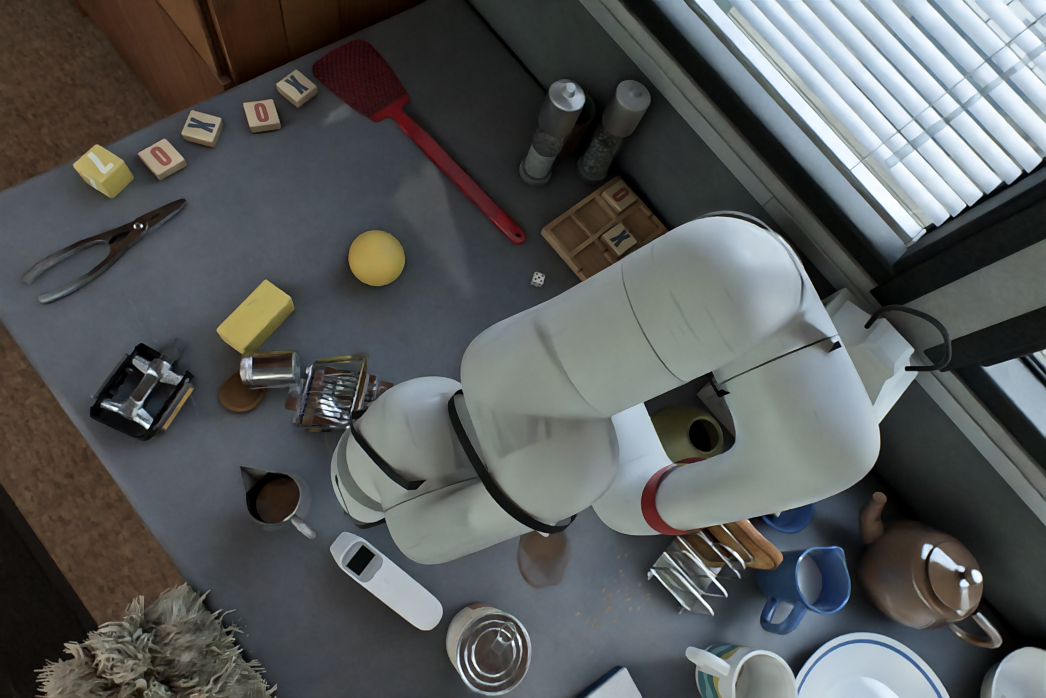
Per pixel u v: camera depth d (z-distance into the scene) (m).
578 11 0.853
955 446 0.788
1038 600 0.830
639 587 0.786
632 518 0.500
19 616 1.223
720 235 0.310
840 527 0.879
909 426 0.827
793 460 0.366
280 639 0.677
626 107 0.799
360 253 0.768
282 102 0.880
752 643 0.798
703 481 0.435
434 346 0.821
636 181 0.963
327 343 0.789
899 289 0.717
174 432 0.716
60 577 1.261
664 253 0.320
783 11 0.680
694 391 0.892
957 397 0.744
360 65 0.927
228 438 0.727
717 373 0.402
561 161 0.961
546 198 0.934
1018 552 0.809
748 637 0.799
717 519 0.435
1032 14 0.504
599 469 0.353
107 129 1.575
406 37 0.965
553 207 0.932
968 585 0.756
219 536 0.694
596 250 0.915
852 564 0.866
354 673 0.683
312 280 0.810
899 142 0.657
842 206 0.729
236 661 0.667
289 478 0.721
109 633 0.599
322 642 0.685
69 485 1.316
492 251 0.885
